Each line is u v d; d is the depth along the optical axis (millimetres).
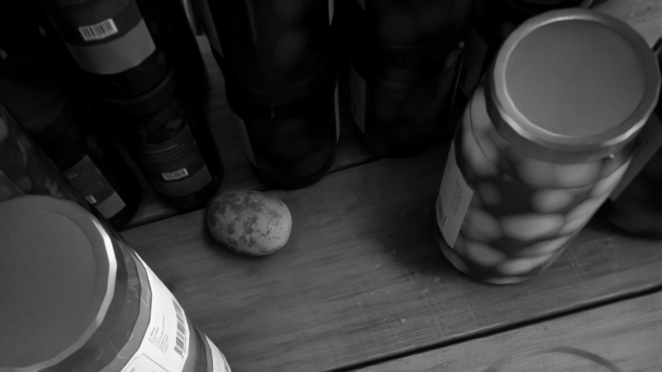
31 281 205
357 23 329
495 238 338
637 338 386
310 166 408
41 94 330
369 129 406
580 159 266
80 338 198
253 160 412
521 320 398
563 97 265
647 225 380
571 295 396
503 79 270
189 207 435
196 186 412
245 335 415
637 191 357
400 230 419
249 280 423
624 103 262
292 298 417
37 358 198
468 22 340
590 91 265
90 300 201
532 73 270
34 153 266
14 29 353
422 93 359
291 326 413
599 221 405
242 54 304
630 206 371
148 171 391
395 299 409
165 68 316
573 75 267
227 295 423
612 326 389
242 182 441
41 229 209
